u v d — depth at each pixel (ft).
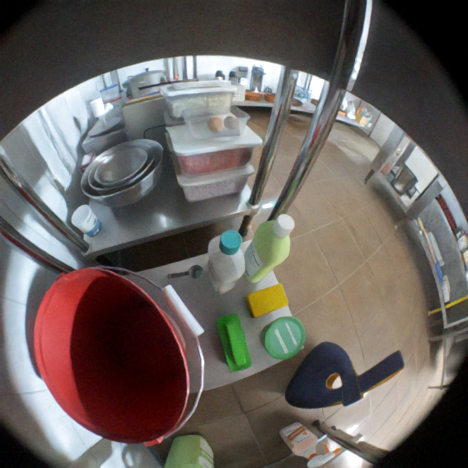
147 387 0.826
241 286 1.499
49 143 1.075
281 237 0.910
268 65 4.101
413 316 1.218
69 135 1.496
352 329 1.479
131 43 0.203
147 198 1.779
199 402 1.152
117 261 2.052
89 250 1.404
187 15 0.168
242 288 1.489
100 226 1.556
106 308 1.034
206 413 1.064
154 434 0.284
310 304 1.767
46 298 0.560
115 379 0.769
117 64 0.243
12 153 0.543
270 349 0.985
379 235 2.310
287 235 0.893
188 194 1.611
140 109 1.619
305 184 2.929
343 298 1.750
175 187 1.866
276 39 0.255
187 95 1.404
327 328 1.558
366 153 4.473
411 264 1.866
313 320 1.643
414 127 0.171
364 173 3.507
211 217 1.648
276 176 2.993
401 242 2.203
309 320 1.650
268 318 1.329
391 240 2.240
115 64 0.241
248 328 1.288
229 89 1.242
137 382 0.871
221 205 1.730
